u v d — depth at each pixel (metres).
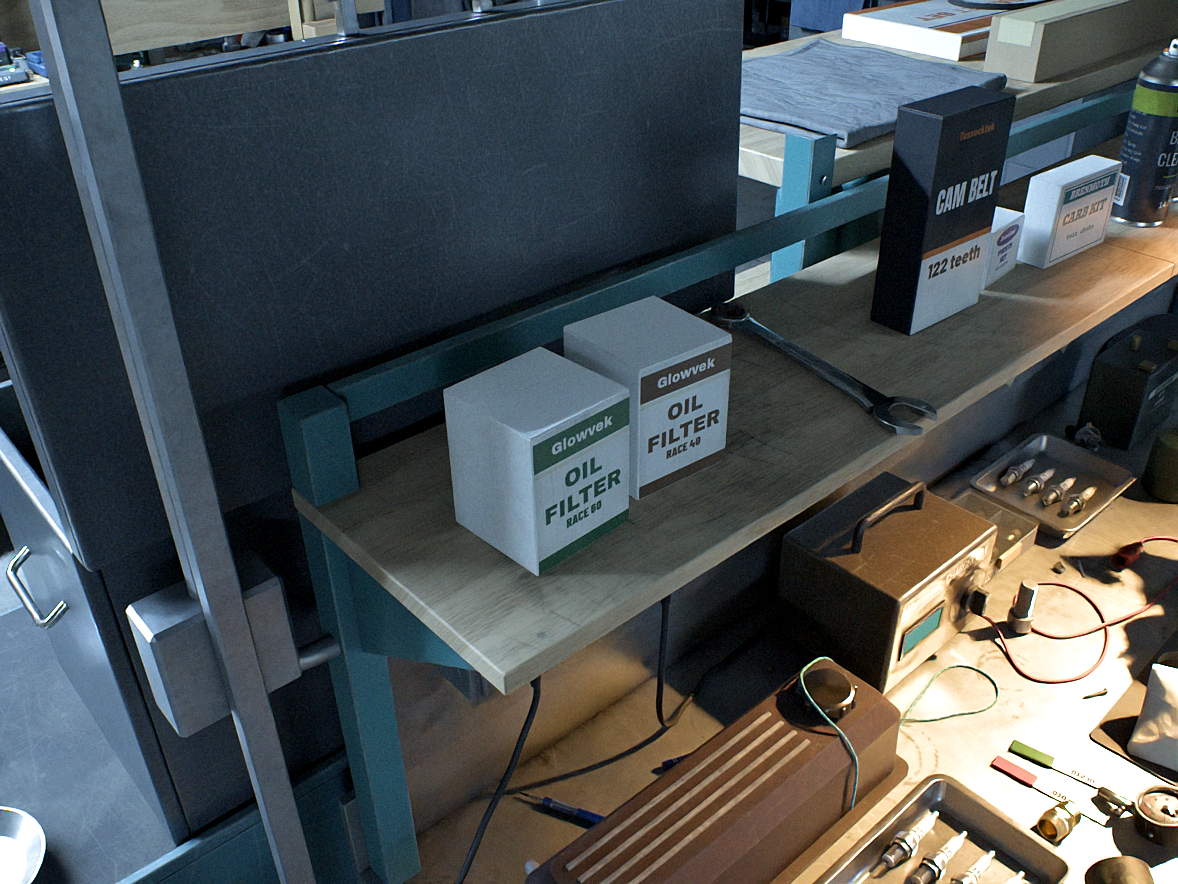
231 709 0.769
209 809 0.941
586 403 0.659
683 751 1.130
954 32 1.478
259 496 0.791
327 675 0.974
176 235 0.676
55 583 0.887
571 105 0.852
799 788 0.968
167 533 0.750
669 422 0.735
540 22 0.803
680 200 0.979
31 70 2.868
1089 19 1.417
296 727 0.974
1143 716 1.115
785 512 0.751
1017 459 1.566
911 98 1.229
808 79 1.316
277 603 0.765
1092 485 1.530
